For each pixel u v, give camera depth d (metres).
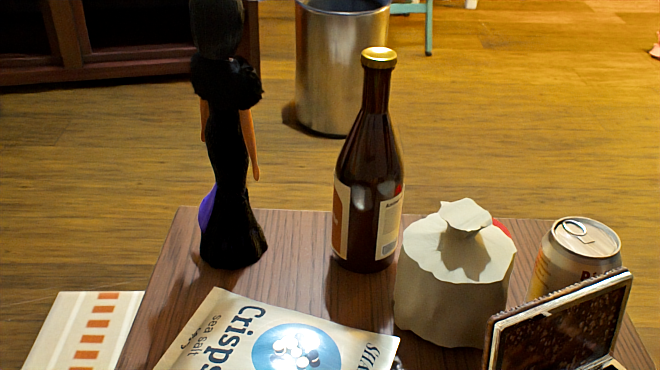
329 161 1.603
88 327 1.100
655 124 1.836
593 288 0.469
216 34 0.509
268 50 2.216
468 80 2.058
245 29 1.590
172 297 0.612
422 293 0.545
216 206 0.633
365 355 0.525
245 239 0.646
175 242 0.683
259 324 0.533
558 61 2.218
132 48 1.928
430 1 2.178
